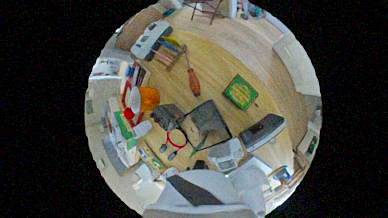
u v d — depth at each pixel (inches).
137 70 6.64
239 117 6.75
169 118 5.38
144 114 9.73
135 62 7.44
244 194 4.29
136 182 39.17
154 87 8.26
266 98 5.69
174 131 8.82
